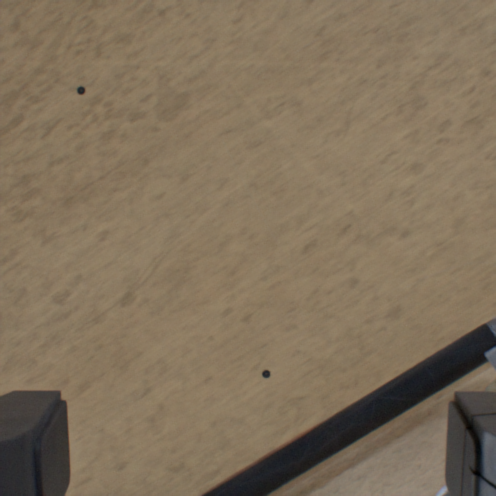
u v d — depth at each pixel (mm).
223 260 751
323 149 738
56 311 769
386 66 730
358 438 678
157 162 753
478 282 730
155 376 762
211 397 758
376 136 733
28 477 132
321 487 697
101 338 766
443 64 725
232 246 750
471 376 734
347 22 731
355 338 743
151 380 763
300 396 750
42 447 134
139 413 765
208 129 747
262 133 743
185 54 747
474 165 726
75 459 773
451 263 731
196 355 757
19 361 774
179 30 746
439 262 732
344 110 735
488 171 725
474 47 722
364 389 744
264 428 754
